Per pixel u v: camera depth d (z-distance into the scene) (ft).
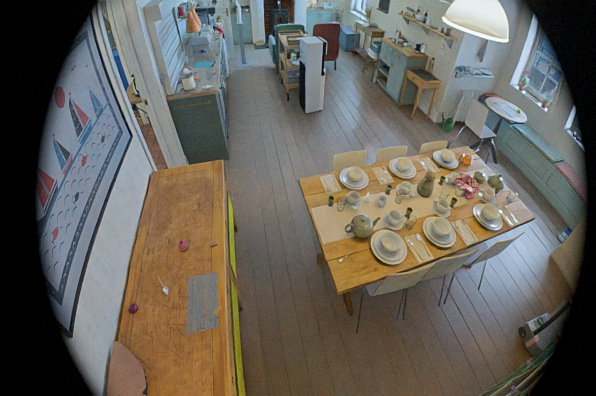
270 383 5.802
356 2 21.705
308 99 13.641
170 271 4.818
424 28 13.152
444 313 7.059
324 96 15.718
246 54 20.486
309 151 11.892
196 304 4.427
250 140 12.285
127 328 4.028
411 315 7.019
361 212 6.155
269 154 11.616
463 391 5.684
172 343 3.958
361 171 6.790
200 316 4.292
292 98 15.365
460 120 13.909
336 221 5.938
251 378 5.847
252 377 5.863
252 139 12.347
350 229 5.652
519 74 12.114
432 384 5.834
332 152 11.913
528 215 6.318
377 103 15.441
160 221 5.604
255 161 11.241
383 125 13.727
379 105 15.263
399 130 13.471
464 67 12.219
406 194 6.527
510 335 6.563
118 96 5.209
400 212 6.207
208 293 4.579
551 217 9.733
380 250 5.395
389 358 6.260
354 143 12.473
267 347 6.348
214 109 9.583
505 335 6.574
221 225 5.604
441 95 13.381
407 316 7.000
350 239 5.619
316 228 5.782
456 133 13.658
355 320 6.897
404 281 5.317
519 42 11.470
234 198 9.717
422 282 7.707
